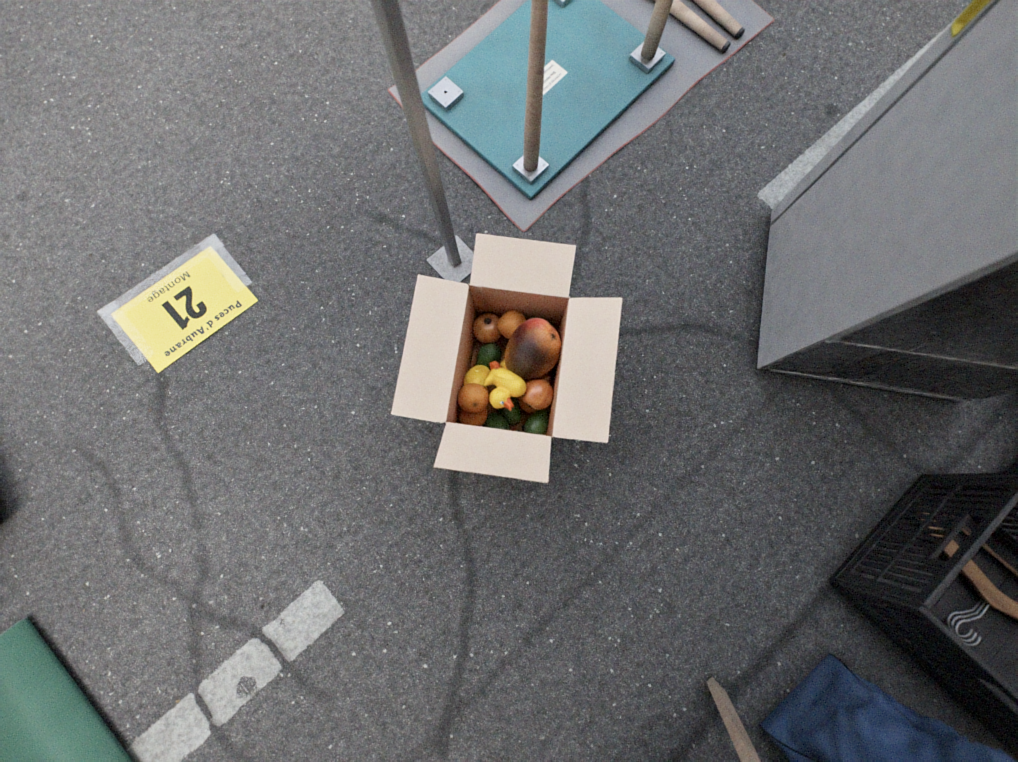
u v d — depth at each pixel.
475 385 0.998
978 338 0.804
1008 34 0.642
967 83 0.696
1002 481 0.911
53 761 0.981
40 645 1.022
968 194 0.657
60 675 1.009
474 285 0.972
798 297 1.022
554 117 1.291
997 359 0.870
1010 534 1.023
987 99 0.657
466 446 0.874
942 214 0.693
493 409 1.137
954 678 0.932
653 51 1.285
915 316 0.766
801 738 0.896
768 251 1.203
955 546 1.032
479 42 1.369
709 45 1.360
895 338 0.855
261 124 1.315
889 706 0.861
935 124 0.741
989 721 0.951
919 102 0.785
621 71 1.320
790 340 1.019
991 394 1.040
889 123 0.848
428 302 0.955
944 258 0.674
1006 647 1.019
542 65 0.943
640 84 1.311
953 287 0.669
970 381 0.991
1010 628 1.027
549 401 1.012
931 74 0.771
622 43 1.340
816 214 1.019
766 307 1.154
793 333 1.013
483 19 1.385
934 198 0.713
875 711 0.831
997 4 0.669
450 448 0.868
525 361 0.968
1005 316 0.721
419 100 0.713
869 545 1.041
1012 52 0.631
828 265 0.938
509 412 1.080
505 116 1.293
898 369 0.990
